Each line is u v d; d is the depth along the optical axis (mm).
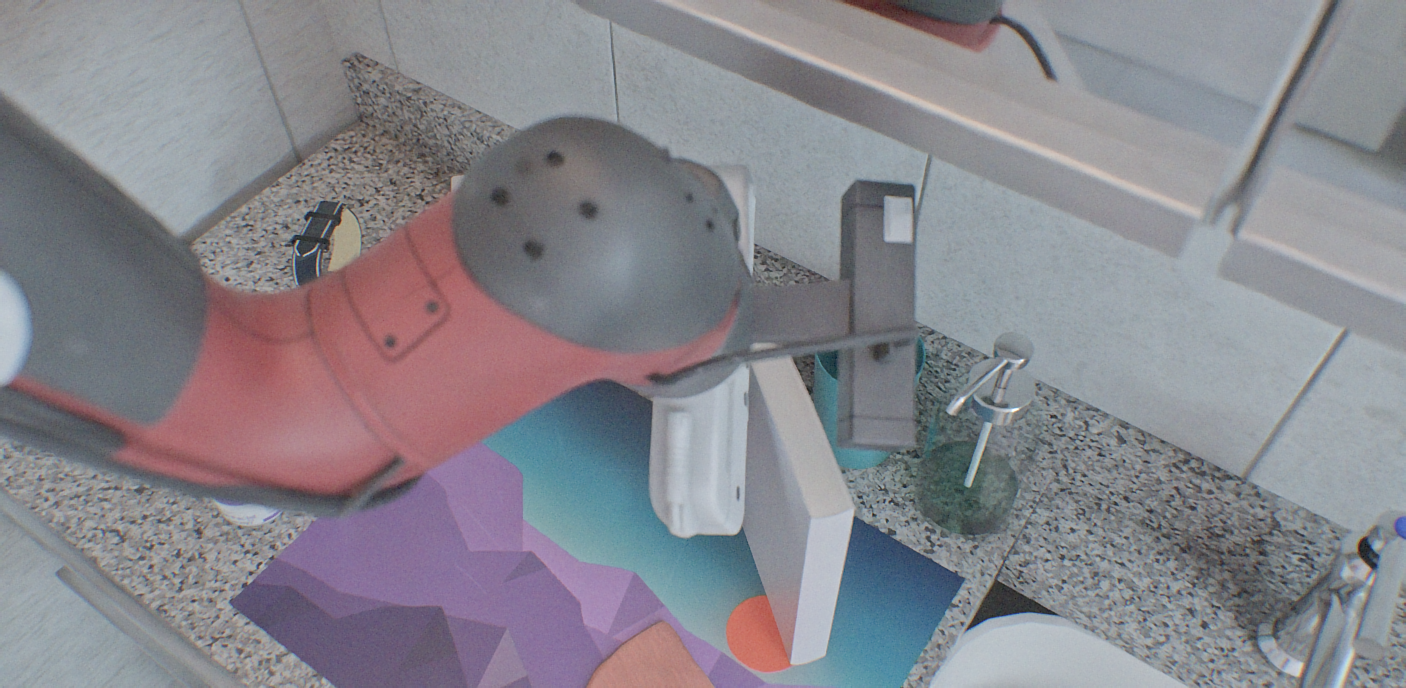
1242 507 726
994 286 754
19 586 1025
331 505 405
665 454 560
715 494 554
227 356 368
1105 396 761
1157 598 757
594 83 861
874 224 518
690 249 403
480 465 827
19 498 813
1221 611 750
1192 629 743
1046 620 780
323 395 394
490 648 736
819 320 515
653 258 387
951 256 759
